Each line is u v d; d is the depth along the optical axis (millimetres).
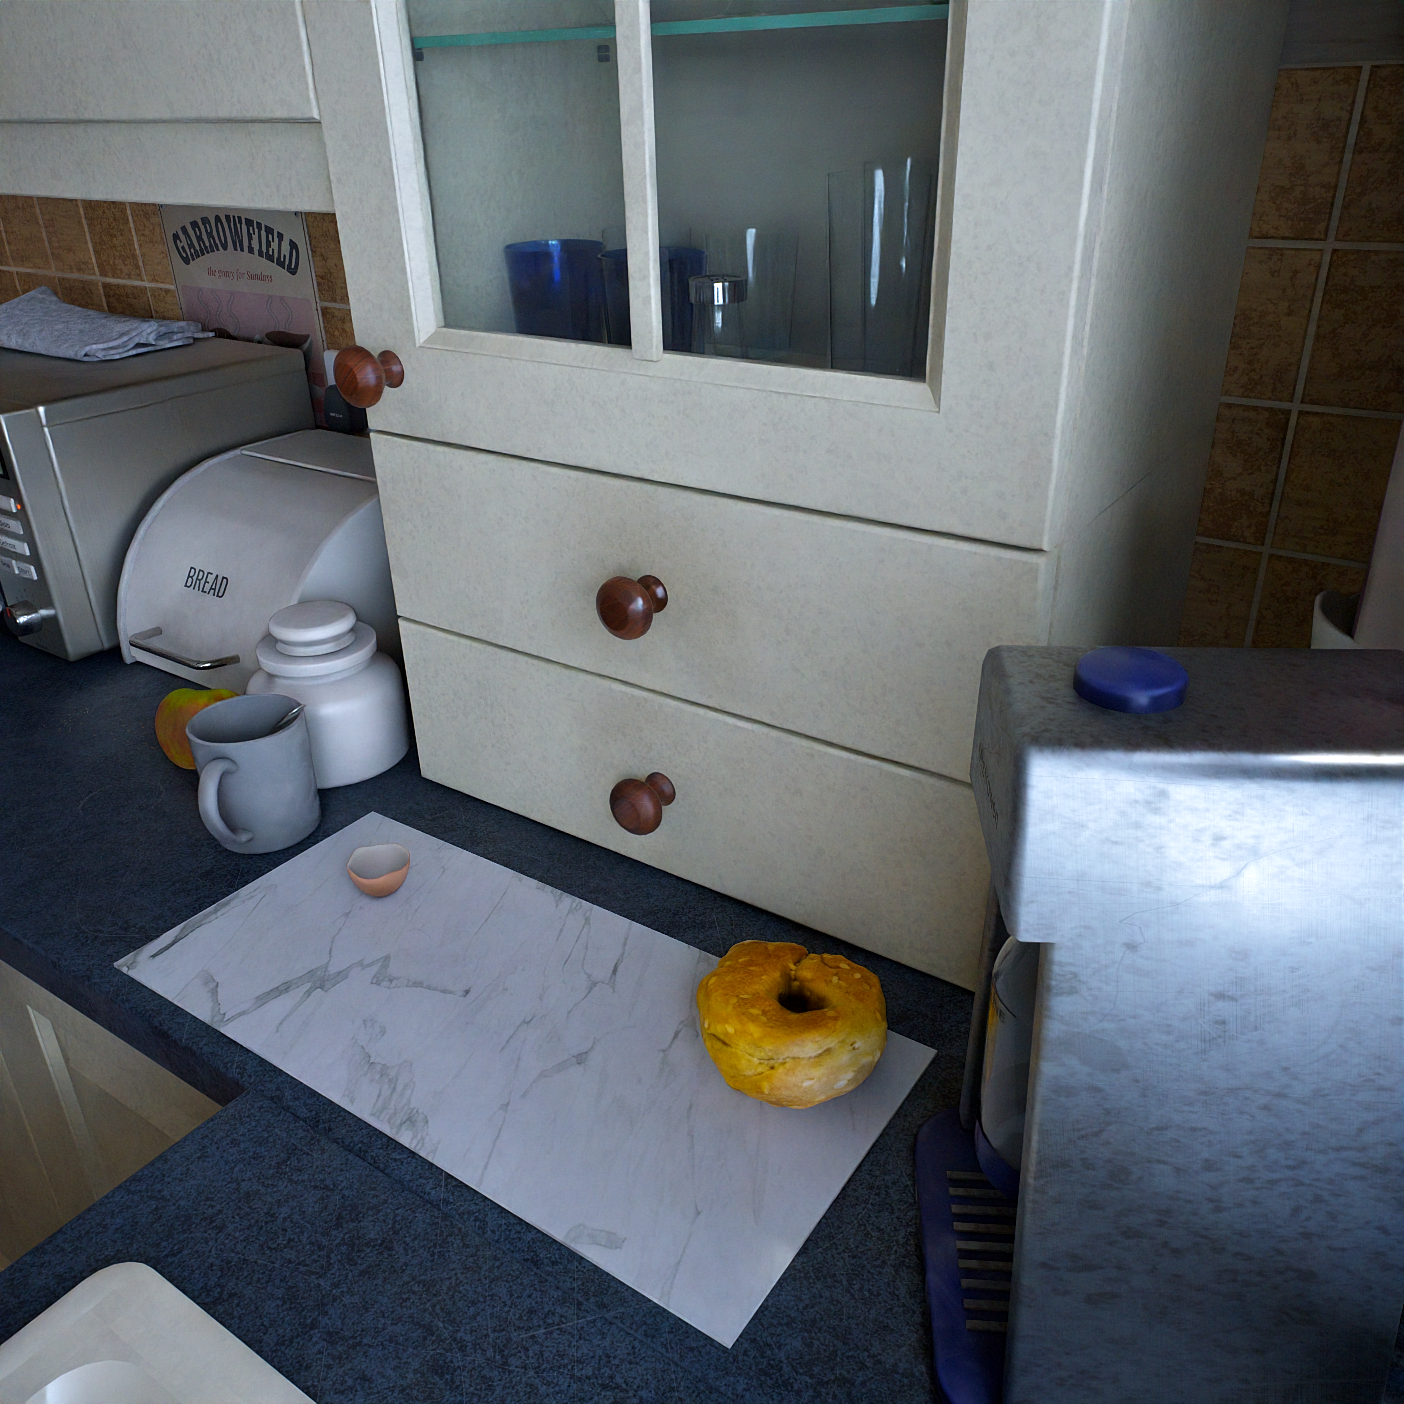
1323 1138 426
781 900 793
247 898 835
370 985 750
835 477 645
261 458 1264
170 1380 519
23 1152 1118
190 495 1180
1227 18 618
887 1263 569
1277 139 745
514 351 746
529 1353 533
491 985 747
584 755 850
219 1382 518
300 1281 568
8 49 914
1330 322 766
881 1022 652
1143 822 393
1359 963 403
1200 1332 459
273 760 859
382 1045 702
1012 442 581
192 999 743
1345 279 753
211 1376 520
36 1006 935
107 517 1162
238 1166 630
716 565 715
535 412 751
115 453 1154
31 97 921
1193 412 766
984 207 546
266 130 819
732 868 808
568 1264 572
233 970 767
